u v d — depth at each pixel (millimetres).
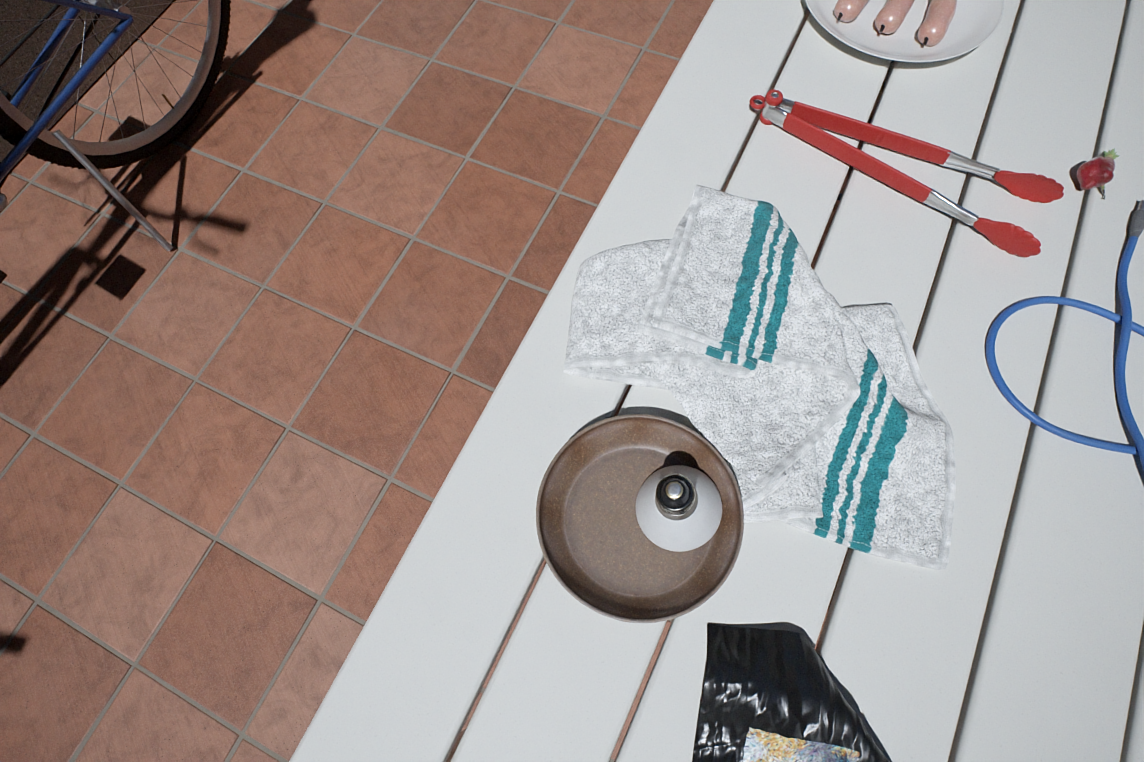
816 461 478
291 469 1278
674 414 515
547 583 472
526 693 446
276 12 1776
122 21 1298
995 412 503
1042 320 530
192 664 1151
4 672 1162
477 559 481
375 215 1498
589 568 471
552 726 437
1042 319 530
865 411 482
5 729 1126
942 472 483
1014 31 660
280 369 1361
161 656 1159
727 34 667
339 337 1382
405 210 1498
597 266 536
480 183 1516
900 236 566
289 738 1099
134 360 1389
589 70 1632
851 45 625
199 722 1115
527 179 1515
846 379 472
